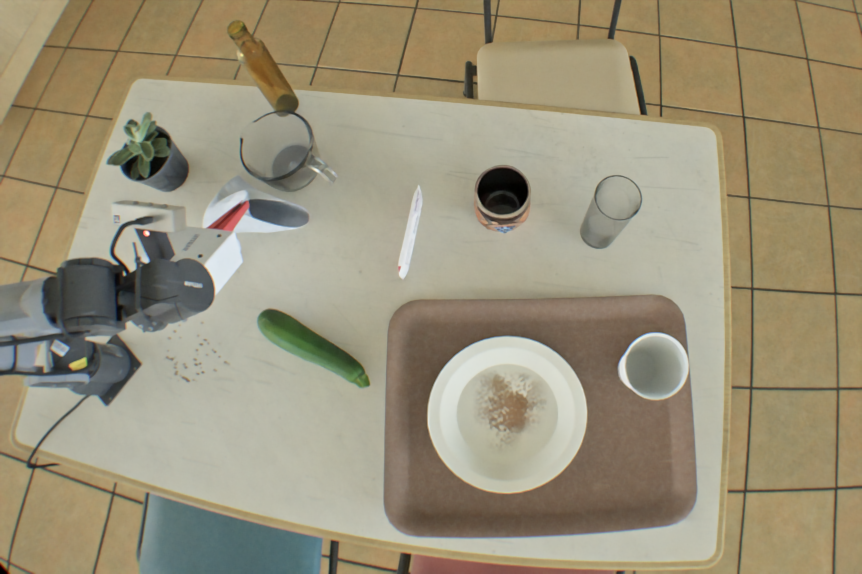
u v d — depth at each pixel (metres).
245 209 0.724
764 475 1.323
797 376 1.446
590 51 1.390
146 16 2.012
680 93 1.863
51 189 1.673
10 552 1.159
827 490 1.292
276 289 0.823
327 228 0.869
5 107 1.798
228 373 0.762
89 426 0.708
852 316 1.519
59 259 1.563
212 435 0.719
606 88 1.343
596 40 1.408
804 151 1.771
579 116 0.963
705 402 0.754
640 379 0.762
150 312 0.473
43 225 1.613
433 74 1.885
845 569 1.189
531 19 1.995
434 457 0.718
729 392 0.760
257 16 2.000
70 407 0.719
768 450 1.355
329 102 0.971
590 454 0.721
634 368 0.769
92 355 0.677
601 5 2.027
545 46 1.396
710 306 0.819
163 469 0.690
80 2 2.059
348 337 0.794
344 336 0.795
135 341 0.774
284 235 0.862
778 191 1.706
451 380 0.751
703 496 0.692
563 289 0.832
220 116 0.957
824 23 2.026
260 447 0.716
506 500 0.692
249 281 0.827
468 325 0.803
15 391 1.364
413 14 2.001
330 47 1.933
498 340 0.774
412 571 0.884
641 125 0.957
